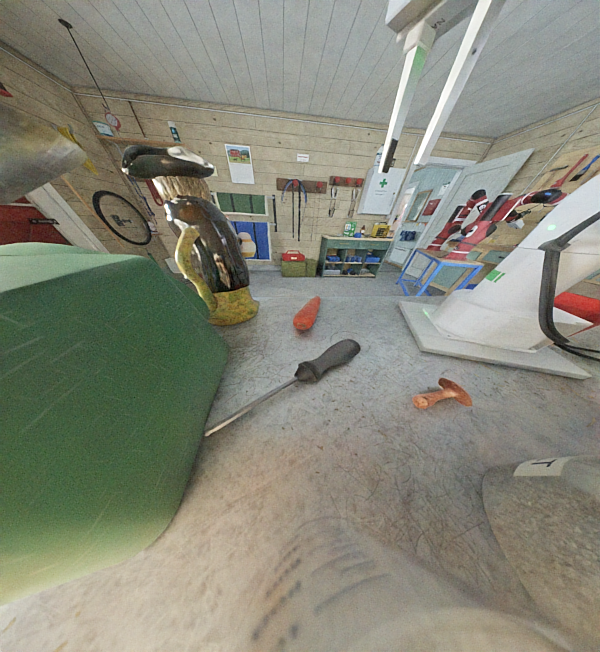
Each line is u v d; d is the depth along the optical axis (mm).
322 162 2146
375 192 2292
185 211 185
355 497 115
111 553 74
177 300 140
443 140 2099
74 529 60
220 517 105
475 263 1411
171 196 174
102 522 68
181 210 184
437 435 152
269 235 2551
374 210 2460
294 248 2967
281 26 1018
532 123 1804
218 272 239
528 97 1463
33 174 65
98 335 78
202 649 73
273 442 142
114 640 74
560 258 181
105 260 103
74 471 62
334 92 1507
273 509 109
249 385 190
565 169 1602
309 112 1793
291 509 109
